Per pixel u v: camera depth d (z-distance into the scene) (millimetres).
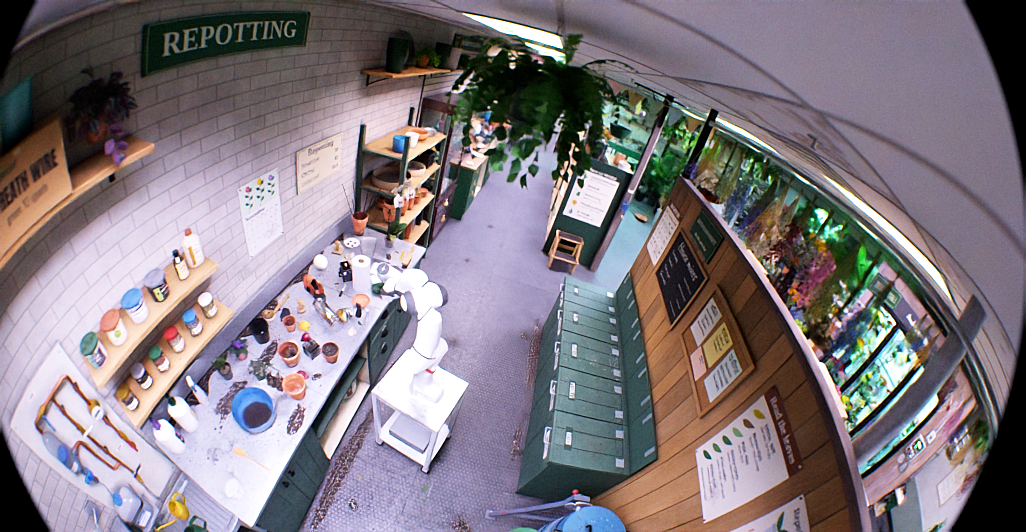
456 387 1837
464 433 2430
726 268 1582
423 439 2006
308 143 1814
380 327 2264
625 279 3082
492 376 2974
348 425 2187
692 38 513
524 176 1133
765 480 750
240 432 1143
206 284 1256
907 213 419
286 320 1733
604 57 2003
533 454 2078
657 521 1205
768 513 641
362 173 2618
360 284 2152
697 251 1957
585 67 1053
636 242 6172
